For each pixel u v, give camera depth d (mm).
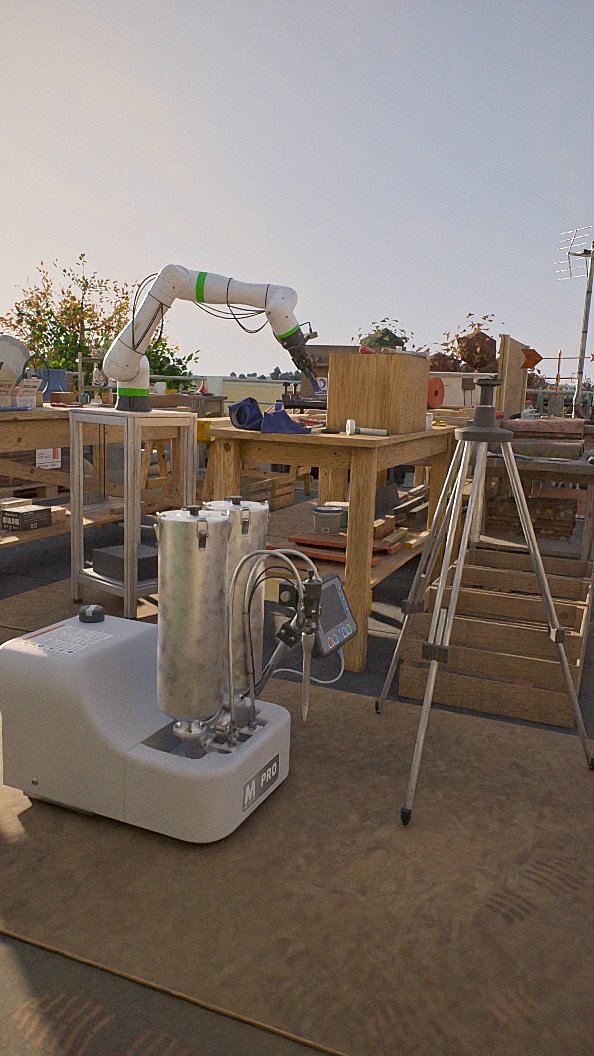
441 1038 1273
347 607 2369
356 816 1909
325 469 4580
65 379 9365
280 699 2595
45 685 1841
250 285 3263
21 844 1746
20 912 1528
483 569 3299
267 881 1648
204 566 1696
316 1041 1257
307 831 1837
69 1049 1238
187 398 9414
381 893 1625
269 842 1787
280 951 1448
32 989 1354
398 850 1777
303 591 1831
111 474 7344
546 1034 1292
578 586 3165
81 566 3575
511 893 1643
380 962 1432
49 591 3780
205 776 1703
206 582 1705
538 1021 1317
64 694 1818
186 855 1727
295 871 1686
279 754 1969
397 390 3019
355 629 2368
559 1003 1358
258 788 1876
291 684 2728
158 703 1786
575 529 4298
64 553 4643
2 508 4344
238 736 1936
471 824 1896
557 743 2355
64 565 4350
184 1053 1237
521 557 3636
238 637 1902
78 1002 1329
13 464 3682
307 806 1945
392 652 3129
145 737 1841
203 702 1753
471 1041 1270
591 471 3523
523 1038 1282
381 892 1628
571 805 2004
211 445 5677
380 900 1603
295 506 6726
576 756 2276
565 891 1658
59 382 9227
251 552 1876
